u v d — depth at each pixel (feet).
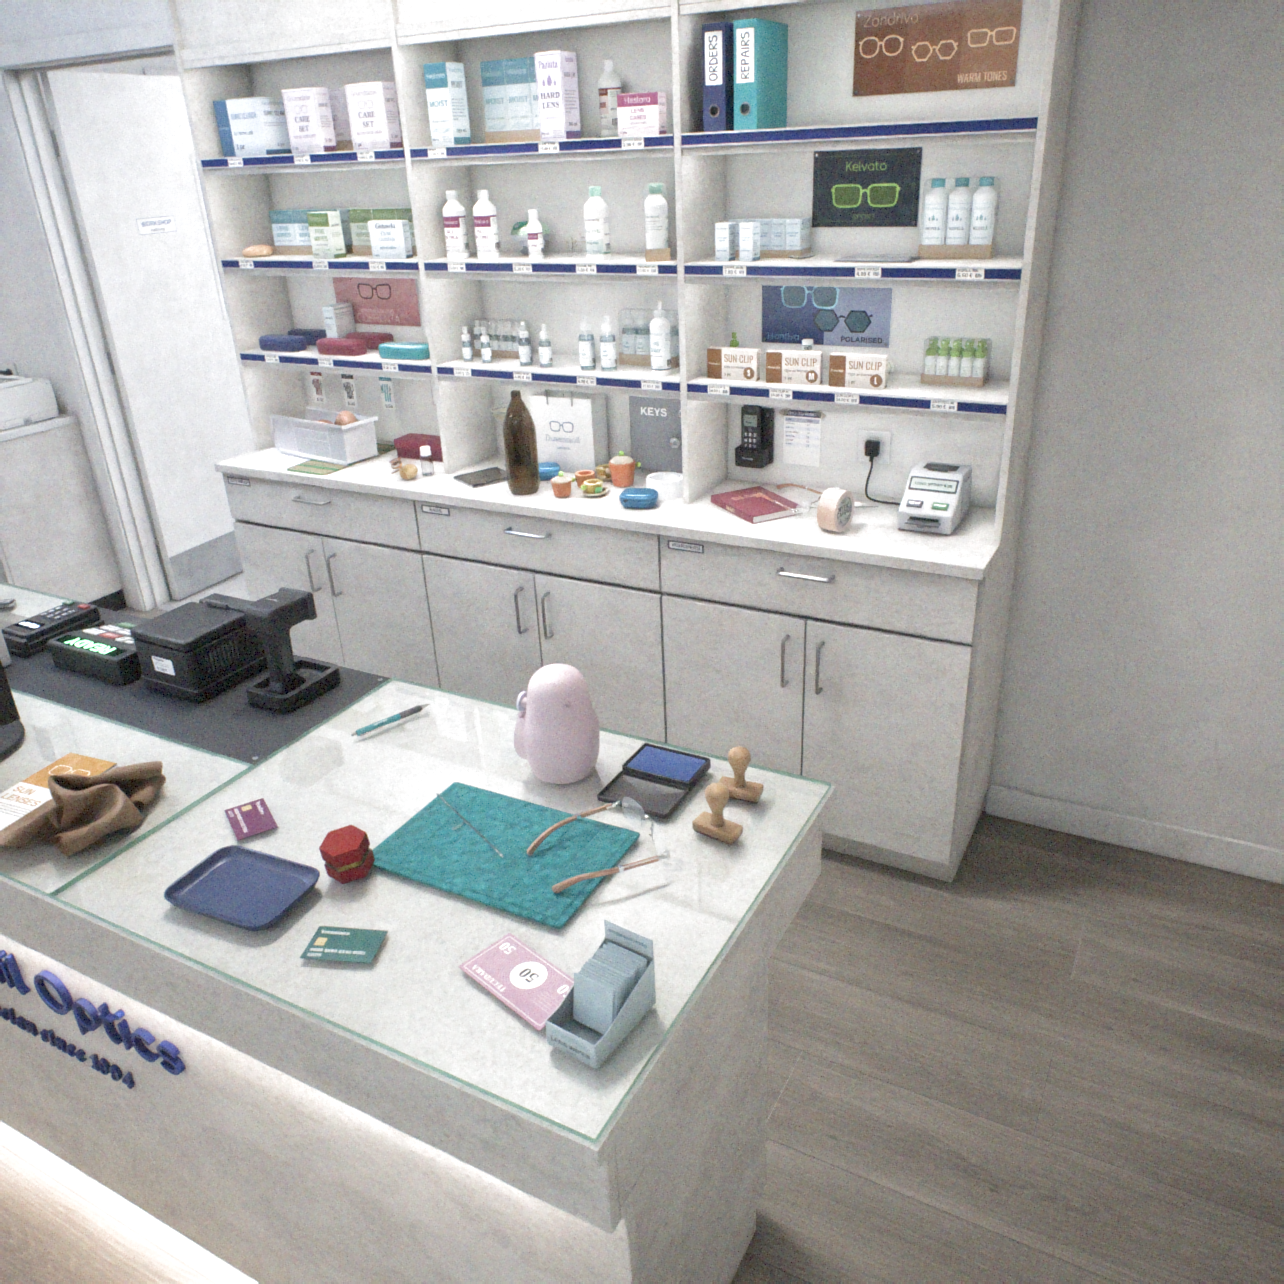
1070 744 9.105
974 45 7.346
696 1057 3.894
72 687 6.080
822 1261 5.912
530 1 7.998
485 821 4.637
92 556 14.586
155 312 14.233
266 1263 5.465
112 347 13.797
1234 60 6.733
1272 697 8.152
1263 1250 5.863
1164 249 7.325
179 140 14.170
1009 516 7.998
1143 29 6.895
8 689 4.985
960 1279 5.786
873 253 8.239
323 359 10.369
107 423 14.022
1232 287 7.221
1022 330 7.183
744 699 8.892
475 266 9.098
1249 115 6.807
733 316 9.000
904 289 8.233
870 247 8.232
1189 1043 7.202
